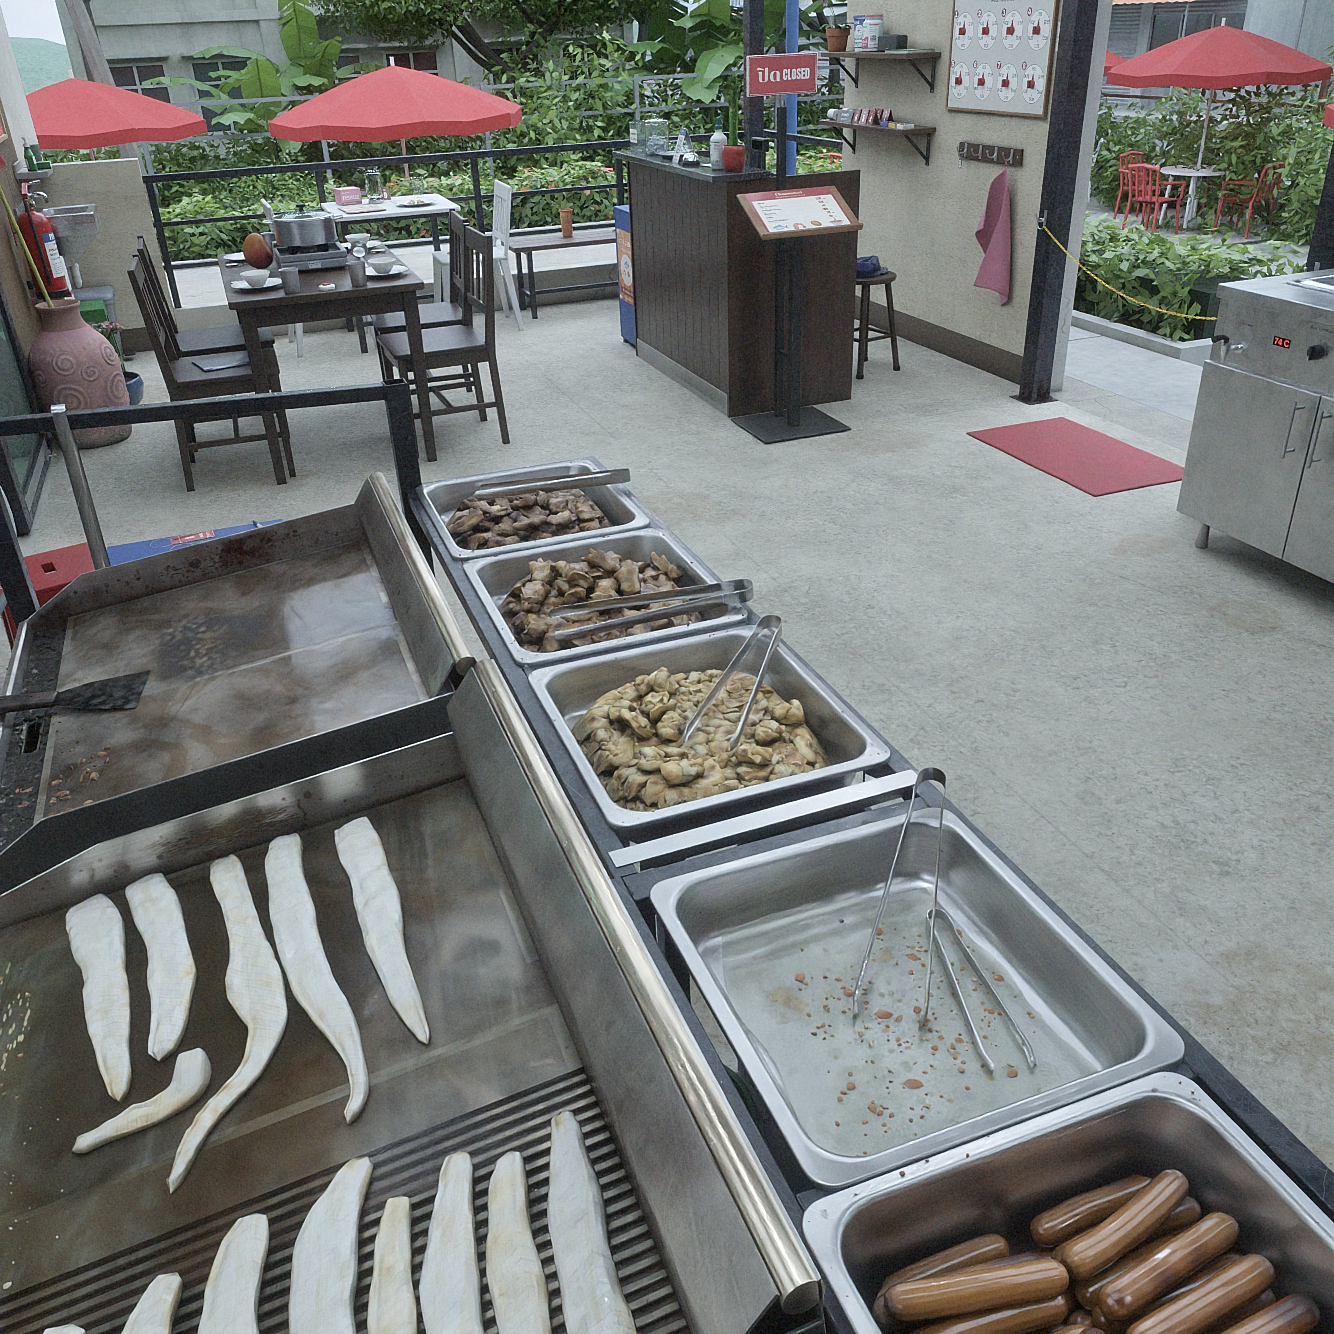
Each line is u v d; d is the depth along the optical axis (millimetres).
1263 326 3446
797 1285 630
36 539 4387
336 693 1591
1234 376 3556
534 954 1068
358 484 4789
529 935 1090
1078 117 4863
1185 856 2516
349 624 1765
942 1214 818
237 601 1891
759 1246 657
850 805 1198
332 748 1394
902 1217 804
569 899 937
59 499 4764
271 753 1369
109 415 1844
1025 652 3336
